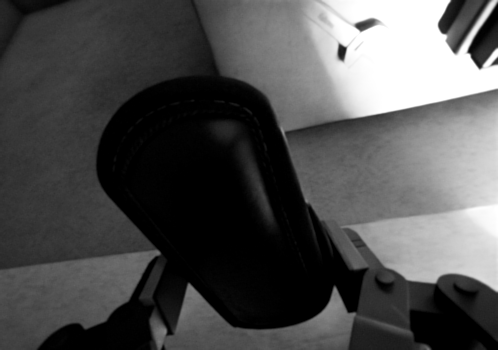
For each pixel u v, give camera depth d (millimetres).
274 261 86
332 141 431
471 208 335
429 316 68
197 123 59
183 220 75
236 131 59
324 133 442
